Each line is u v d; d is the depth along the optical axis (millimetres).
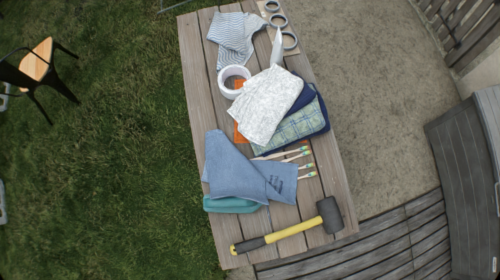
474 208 1020
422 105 1575
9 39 1914
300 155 746
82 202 1390
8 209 1356
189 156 1498
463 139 1112
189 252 1326
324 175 733
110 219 1381
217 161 738
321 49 1692
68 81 1652
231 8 910
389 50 1703
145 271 1296
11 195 1369
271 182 716
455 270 1135
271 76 741
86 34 1732
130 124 1558
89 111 1578
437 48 1732
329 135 767
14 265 1206
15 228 1299
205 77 825
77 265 1242
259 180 704
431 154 1471
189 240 1335
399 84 1620
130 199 1423
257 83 740
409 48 1716
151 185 1420
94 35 1764
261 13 892
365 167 1460
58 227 1301
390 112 1559
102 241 1299
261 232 689
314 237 682
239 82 815
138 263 1294
